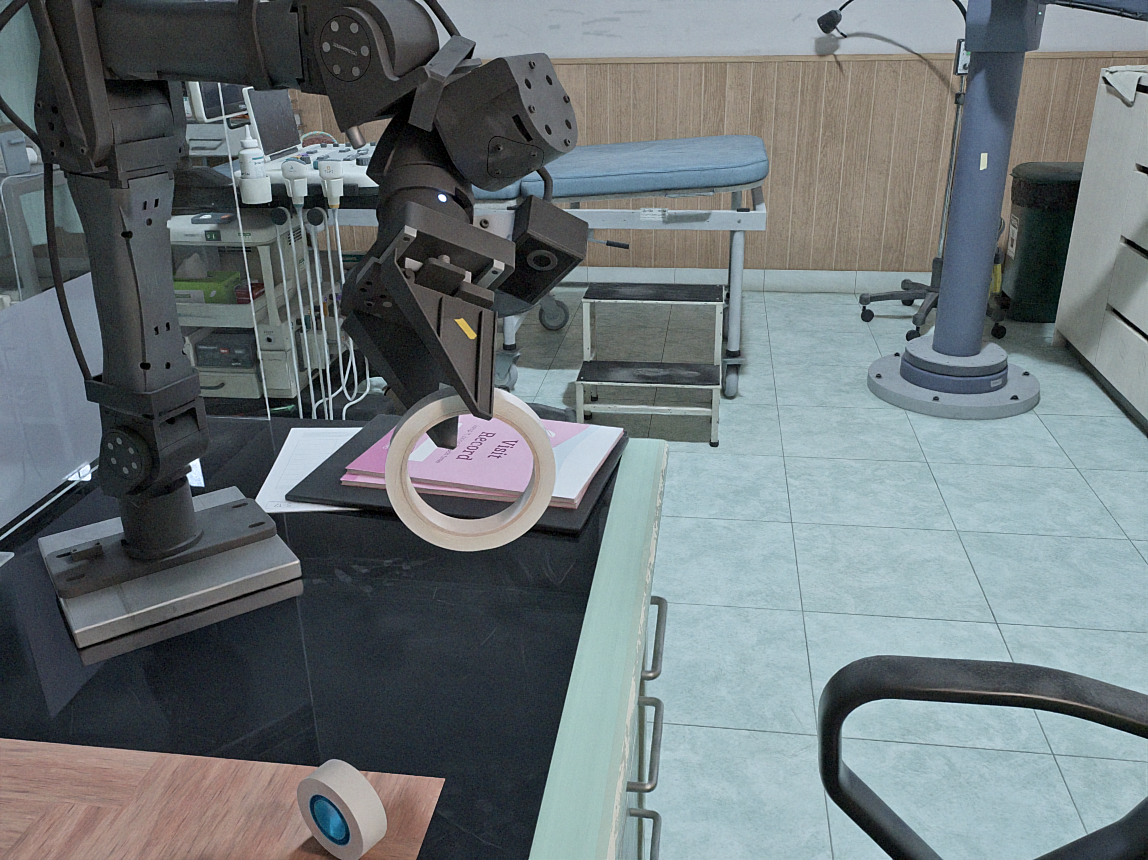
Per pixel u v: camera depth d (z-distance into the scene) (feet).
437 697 2.403
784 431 9.969
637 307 14.093
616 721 2.350
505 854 1.956
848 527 8.144
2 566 3.012
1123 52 12.826
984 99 9.554
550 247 2.090
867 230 14.176
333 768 1.917
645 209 10.051
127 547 2.922
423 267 1.856
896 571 7.508
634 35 13.623
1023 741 5.778
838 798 3.206
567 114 2.005
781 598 7.202
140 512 2.814
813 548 7.845
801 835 5.162
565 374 11.615
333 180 7.662
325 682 2.465
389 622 2.699
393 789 2.118
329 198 7.754
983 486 8.774
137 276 2.520
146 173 2.445
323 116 14.644
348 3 1.946
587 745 2.276
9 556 3.066
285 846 1.980
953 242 10.197
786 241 14.399
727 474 9.094
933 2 12.946
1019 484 8.796
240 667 2.527
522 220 2.088
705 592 7.294
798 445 9.651
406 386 1.949
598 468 3.449
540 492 1.963
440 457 3.513
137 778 2.163
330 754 2.227
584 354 10.064
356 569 2.956
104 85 2.281
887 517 8.287
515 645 2.591
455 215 1.986
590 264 14.949
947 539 7.935
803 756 5.698
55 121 2.326
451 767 2.182
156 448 2.680
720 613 7.040
